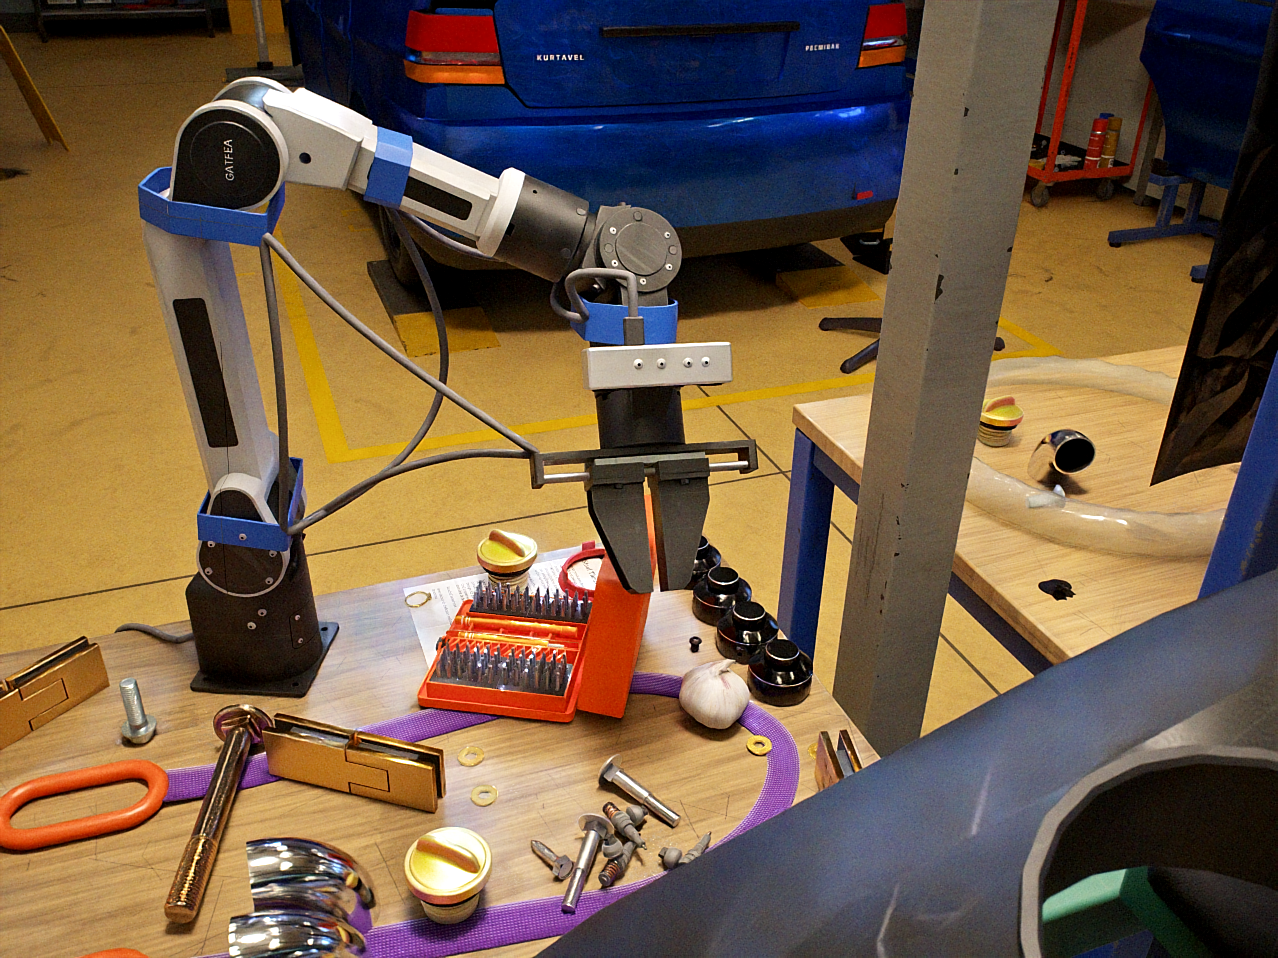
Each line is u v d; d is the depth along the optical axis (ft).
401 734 2.673
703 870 0.783
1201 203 15.455
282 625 2.750
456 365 11.370
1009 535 3.462
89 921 2.202
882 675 3.038
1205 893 1.072
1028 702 0.779
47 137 18.997
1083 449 3.673
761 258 14.084
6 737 2.606
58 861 2.329
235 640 2.768
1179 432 3.003
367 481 2.473
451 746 2.649
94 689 2.774
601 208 2.402
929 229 2.469
